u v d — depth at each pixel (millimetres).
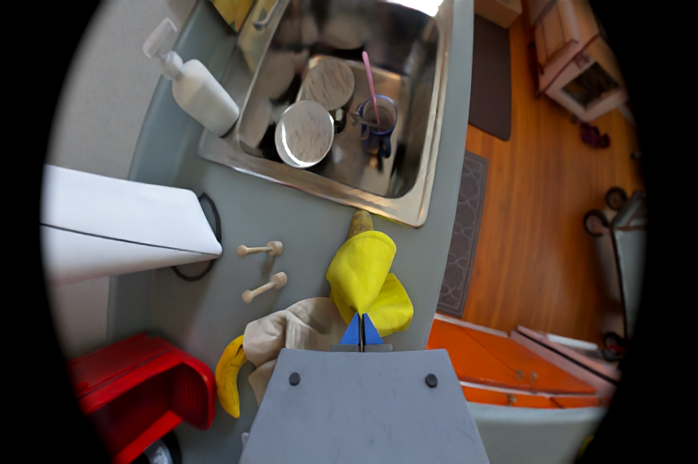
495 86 1140
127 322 259
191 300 305
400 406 72
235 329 296
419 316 280
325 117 436
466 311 1057
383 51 439
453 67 307
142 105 238
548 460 232
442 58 307
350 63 496
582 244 1018
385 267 209
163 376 259
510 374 498
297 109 439
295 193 307
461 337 772
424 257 287
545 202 1066
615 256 753
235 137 319
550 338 761
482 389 399
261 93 360
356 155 479
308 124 471
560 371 556
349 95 472
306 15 394
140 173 254
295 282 296
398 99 483
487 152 1119
